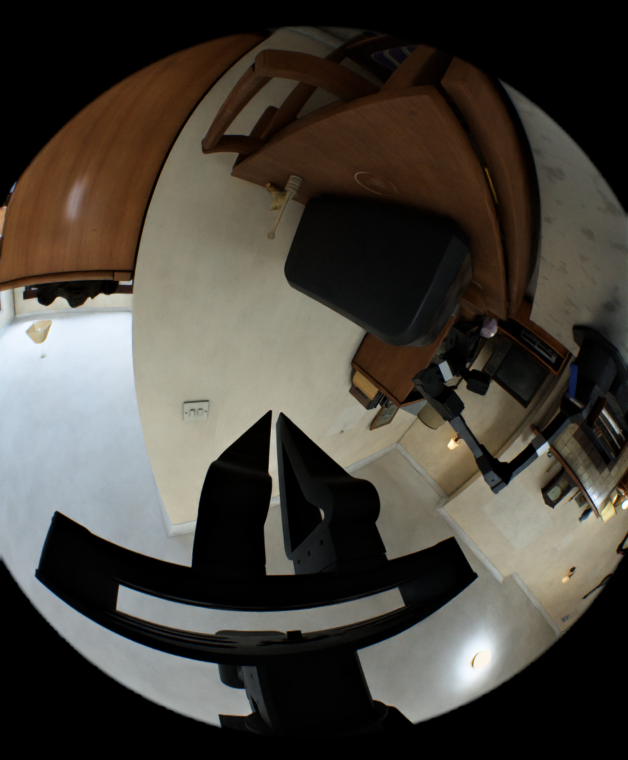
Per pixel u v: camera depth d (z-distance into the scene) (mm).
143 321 401
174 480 801
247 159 196
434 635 710
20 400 766
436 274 187
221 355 593
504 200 89
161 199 260
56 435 947
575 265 108
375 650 645
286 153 155
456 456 2208
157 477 727
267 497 54
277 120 174
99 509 838
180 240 345
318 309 686
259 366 701
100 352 1972
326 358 866
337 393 1084
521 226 120
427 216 175
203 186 290
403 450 2789
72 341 1798
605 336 125
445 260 178
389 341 251
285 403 901
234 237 408
